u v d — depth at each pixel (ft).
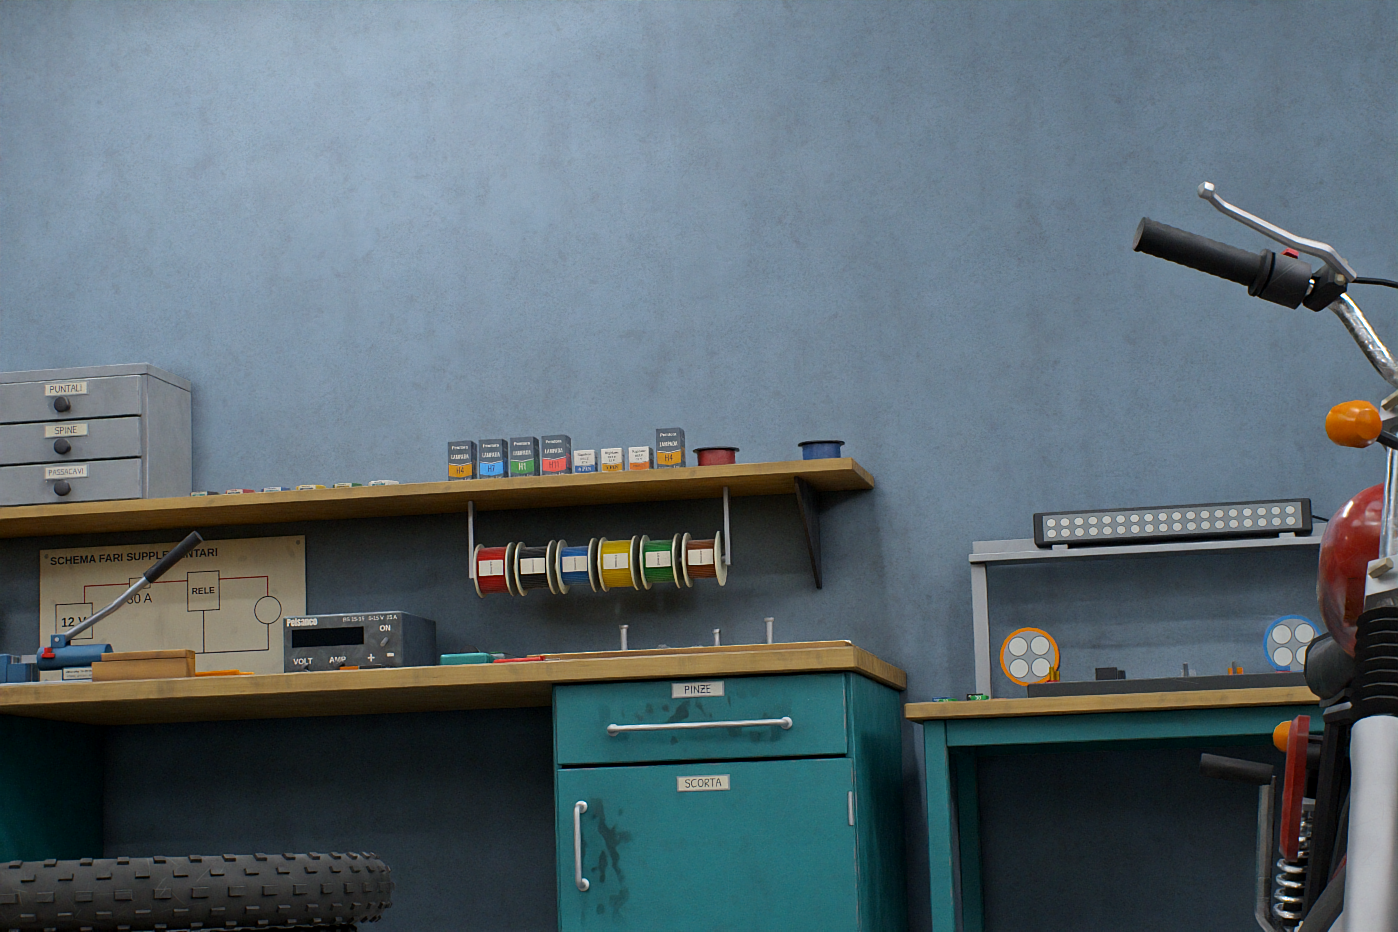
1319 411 19.188
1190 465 19.309
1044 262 19.678
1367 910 8.149
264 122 20.927
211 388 20.745
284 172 20.847
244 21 21.059
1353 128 19.384
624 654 17.814
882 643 19.562
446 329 20.455
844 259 19.954
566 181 20.420
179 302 20.878
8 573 20.869
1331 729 10.531
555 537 20.104
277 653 20.372
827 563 19.706
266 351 20.699
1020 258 19.714
